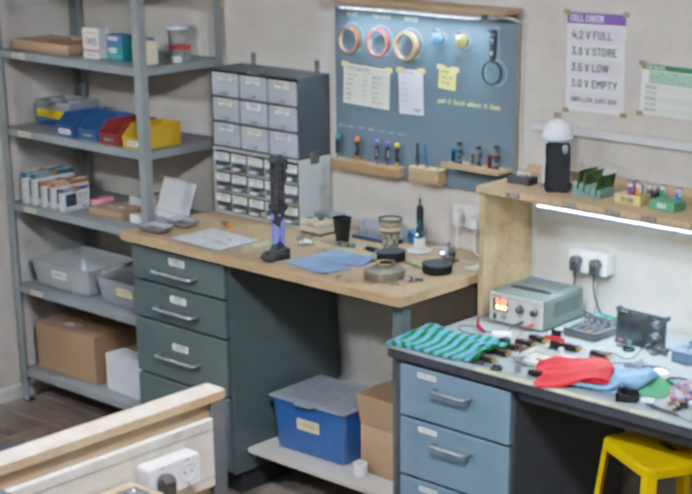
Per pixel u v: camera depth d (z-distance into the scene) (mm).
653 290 4853
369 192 5546
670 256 4783
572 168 4943
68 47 5889
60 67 6407
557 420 4642
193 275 5408
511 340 4745
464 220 5233
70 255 6532
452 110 5184
